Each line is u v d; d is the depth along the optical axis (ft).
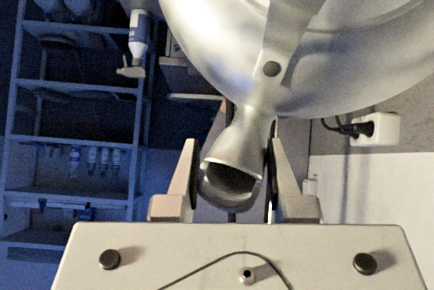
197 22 0.604
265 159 0.497
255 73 0.589
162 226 0.354
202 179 0.477
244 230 0.345
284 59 0.565
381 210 2.543
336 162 3.470
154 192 8.217
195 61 0.680
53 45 7.402
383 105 2.641
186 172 0.465
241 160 0.452
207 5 0.586
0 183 6.874
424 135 2.119
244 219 4.308
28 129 8.223
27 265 8.117
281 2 0.359
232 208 0.477
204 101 4.807
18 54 6.977
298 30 0.419
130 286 0.312
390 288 0.298
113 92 7.118
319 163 3.969
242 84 0.631
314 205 0.393
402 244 0.325
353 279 0.305
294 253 0.325
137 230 0.352
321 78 0.579
